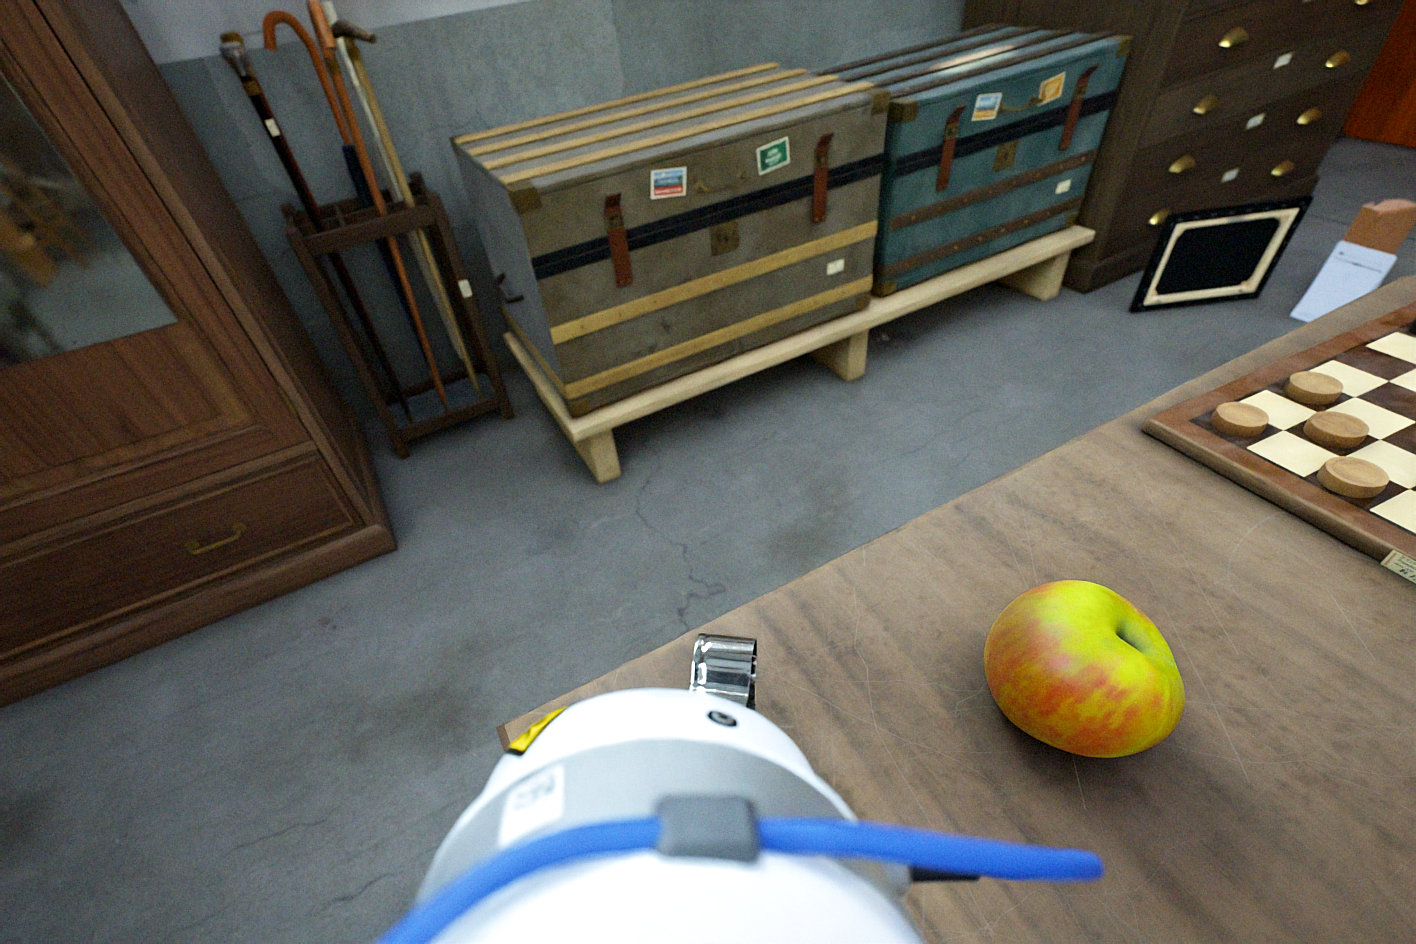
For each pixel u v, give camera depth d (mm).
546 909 65
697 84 1603
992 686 298
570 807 83
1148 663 261
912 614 363
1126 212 1940
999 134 1621
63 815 1154
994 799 288
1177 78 1716
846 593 378
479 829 90
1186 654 328
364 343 1838
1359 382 445
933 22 2077
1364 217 1759
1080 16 1787
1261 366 488
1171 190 1980
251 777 1165
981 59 1662
